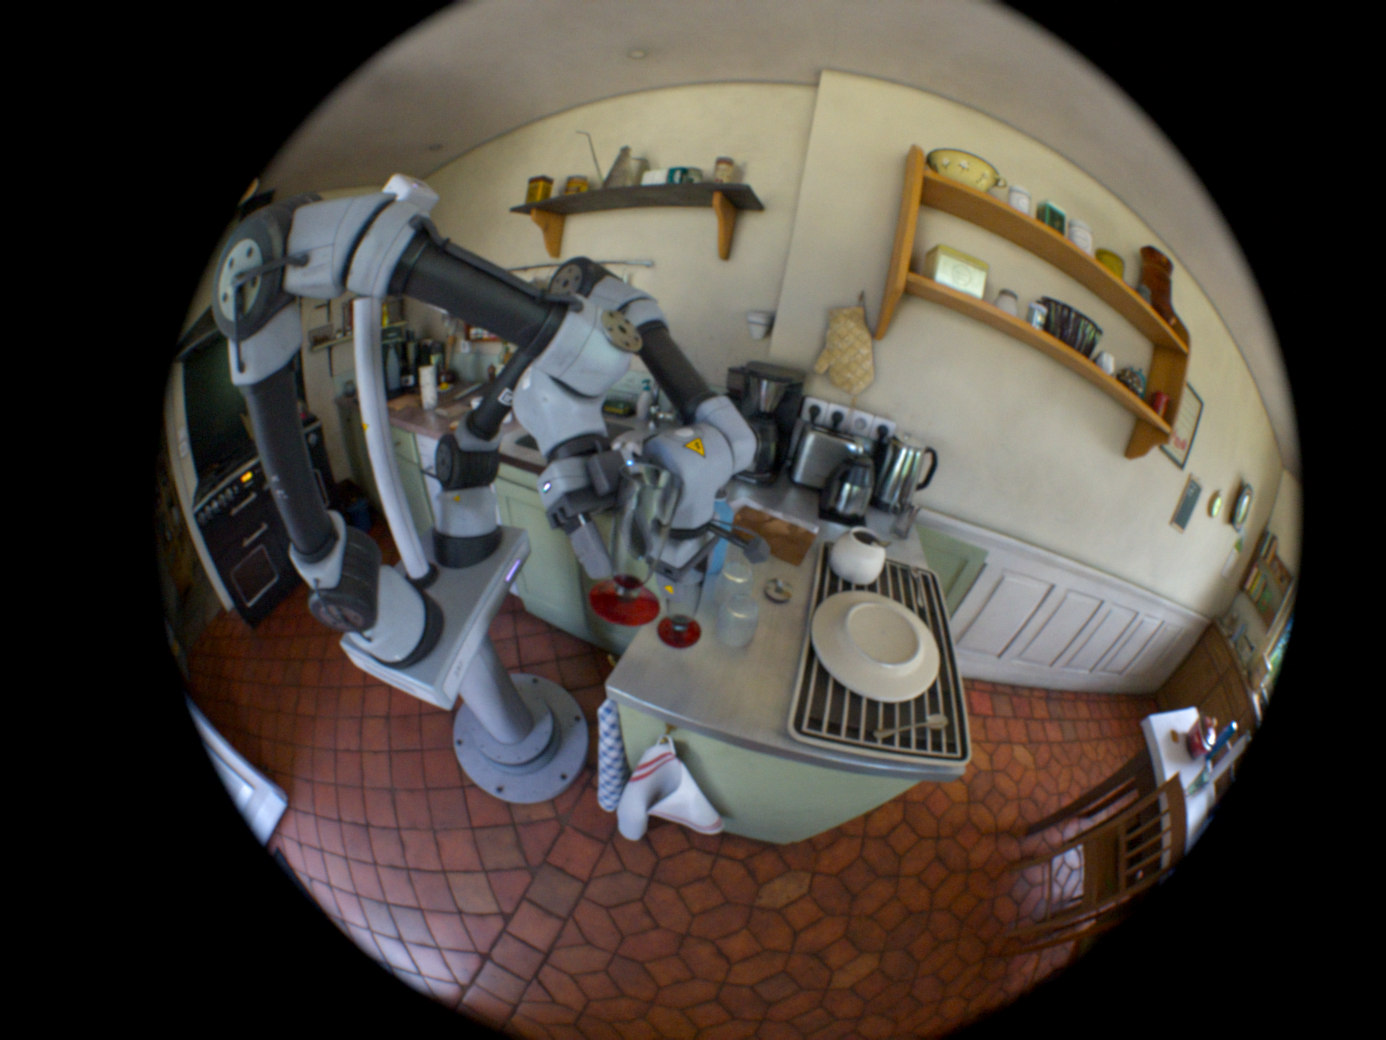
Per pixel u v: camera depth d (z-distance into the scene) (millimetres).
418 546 548
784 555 816
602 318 277
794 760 438
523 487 1108
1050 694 1382
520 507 1154
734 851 807
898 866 725
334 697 722
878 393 1117
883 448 1186
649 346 451
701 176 925
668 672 513
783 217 1021
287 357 111
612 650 1442
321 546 241
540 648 1377
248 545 579
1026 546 1135
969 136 538
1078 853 442
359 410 1272
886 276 926
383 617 367
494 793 755
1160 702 1001
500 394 572
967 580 1209
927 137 607
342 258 94
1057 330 699
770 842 845
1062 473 994
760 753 479
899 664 512
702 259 1172
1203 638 737
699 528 438
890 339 1022
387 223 106
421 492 1358
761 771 516
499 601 666
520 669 1260
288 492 169
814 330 1082
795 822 658
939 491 1201
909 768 397
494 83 433
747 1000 267
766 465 1094
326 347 1147
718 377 1386
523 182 1098
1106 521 979
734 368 1255
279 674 564
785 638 608
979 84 296
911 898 589
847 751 414
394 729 792
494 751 825
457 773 783
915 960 322
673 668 521
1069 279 671
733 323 1268
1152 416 575
